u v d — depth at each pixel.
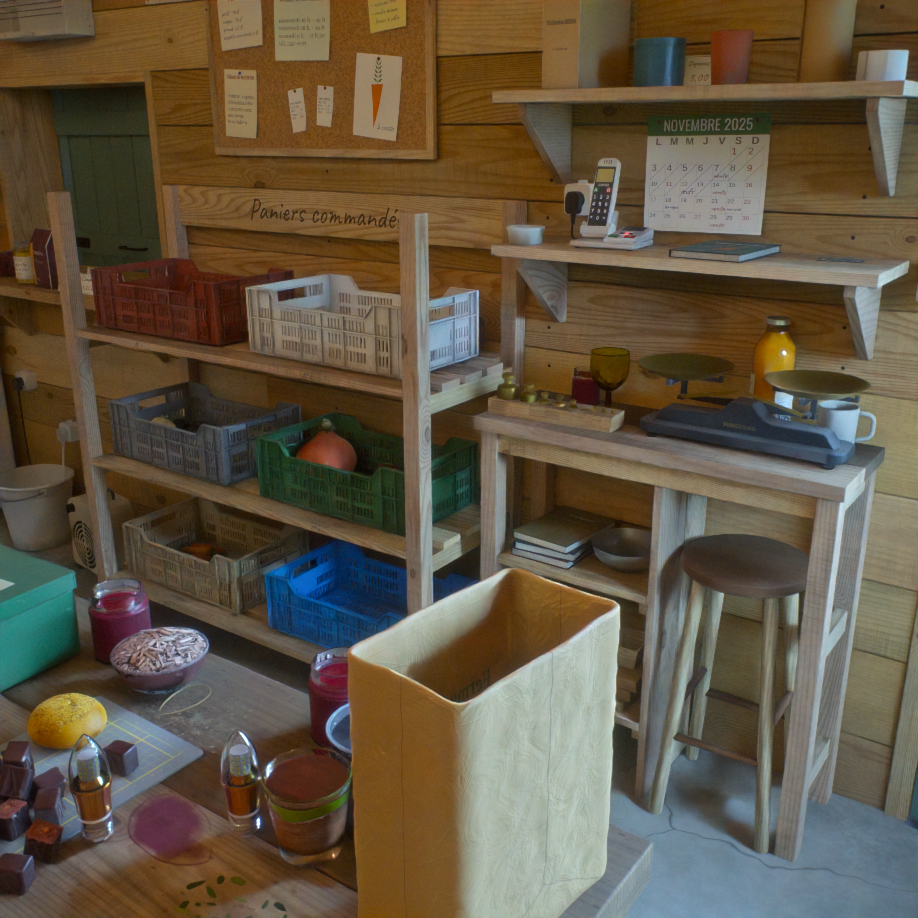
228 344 2.645
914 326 1.959
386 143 2.559
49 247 3.252
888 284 1.967
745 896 2.025
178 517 3.233
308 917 0.786
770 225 2.070
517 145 2.362
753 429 2.004
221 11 2.763
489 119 2.388
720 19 2.018
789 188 2.027
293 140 2.738
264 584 2.920
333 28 2.560
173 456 2.834
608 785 0.795
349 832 0.857
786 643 2.202
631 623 2.536
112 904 0.800
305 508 2.557
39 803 0.874
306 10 2.592
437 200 2.504
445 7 2.375
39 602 1.111
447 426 2.714
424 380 2.173
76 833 0.879
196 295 2.598
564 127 2.235
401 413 2.798
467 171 2.462
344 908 0.795
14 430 4.038
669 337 2.267
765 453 2.010
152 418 3.075
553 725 0.708
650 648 2.190
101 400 3.626
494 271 2.495
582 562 2.327
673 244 2.192
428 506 2.276
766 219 2.071
